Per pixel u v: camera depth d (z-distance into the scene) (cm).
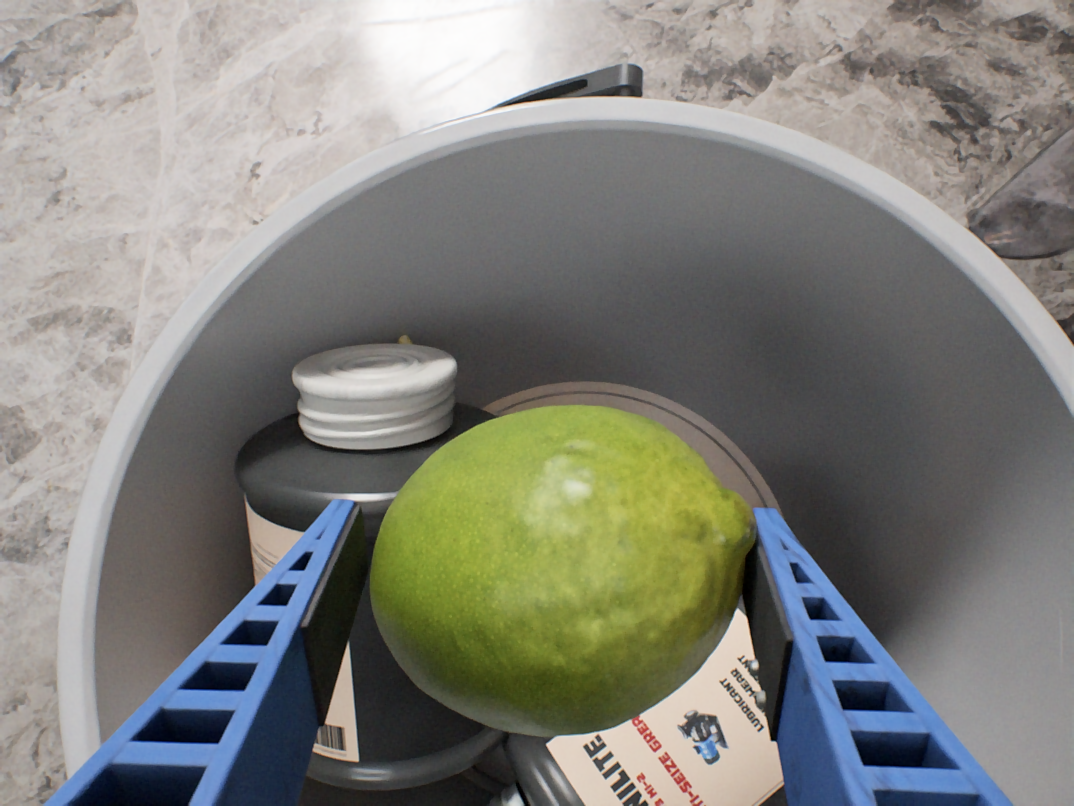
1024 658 26.5
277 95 52.1
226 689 12.2
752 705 28.4
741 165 25.6
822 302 30.1
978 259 23.8
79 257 50.8
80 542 23.3
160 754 10.5
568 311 38.0
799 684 12.1
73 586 23.1
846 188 24.5
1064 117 50.2
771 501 46.0
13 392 49.5
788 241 28.2
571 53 52.0
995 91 50.7
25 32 53.4
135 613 24.9
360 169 24.8
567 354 43.2
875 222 25.0
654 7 52.3
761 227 28.2
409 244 28.7
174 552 26.8
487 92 51.7
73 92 52.6
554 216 29.8
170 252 50.7
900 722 10.9
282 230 24.6
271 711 11.6
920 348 27.8
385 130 51.5
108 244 50.9
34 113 52.5
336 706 27.2
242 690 12.2
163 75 52.6
